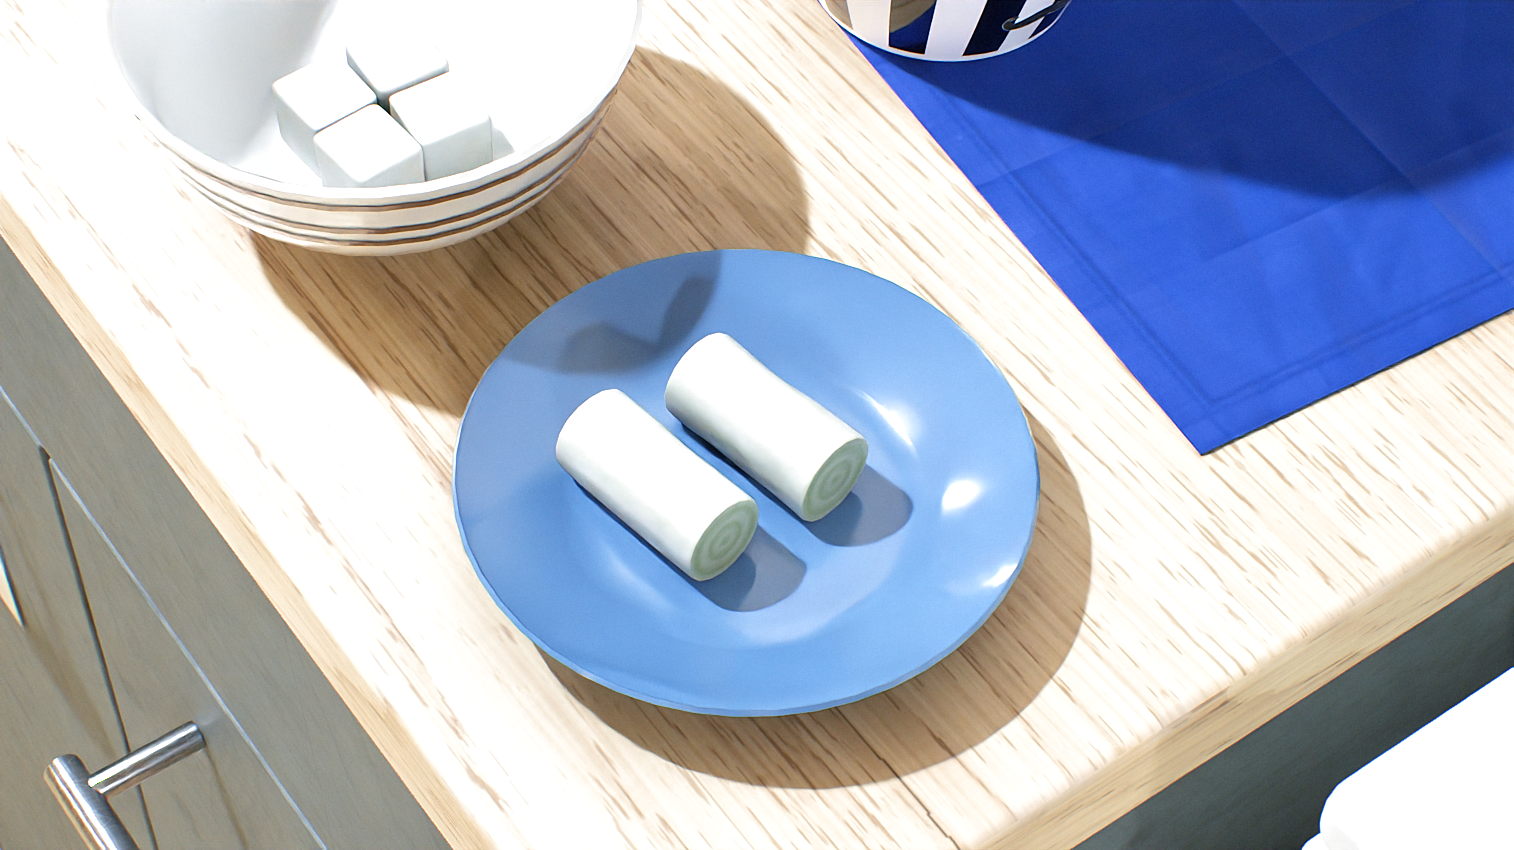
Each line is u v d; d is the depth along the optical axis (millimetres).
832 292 613
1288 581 586
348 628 575
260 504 594
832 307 613
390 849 644
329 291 631
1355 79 677
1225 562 589
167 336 622
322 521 591
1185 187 654
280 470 599
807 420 577
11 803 1286
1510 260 642
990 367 598
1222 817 634
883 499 590
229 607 671
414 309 628
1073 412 613
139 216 644
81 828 764
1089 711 566
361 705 583
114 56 596
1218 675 572
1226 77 677
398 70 637
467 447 583
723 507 562
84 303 631
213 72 640
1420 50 684
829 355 610
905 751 559
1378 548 592
